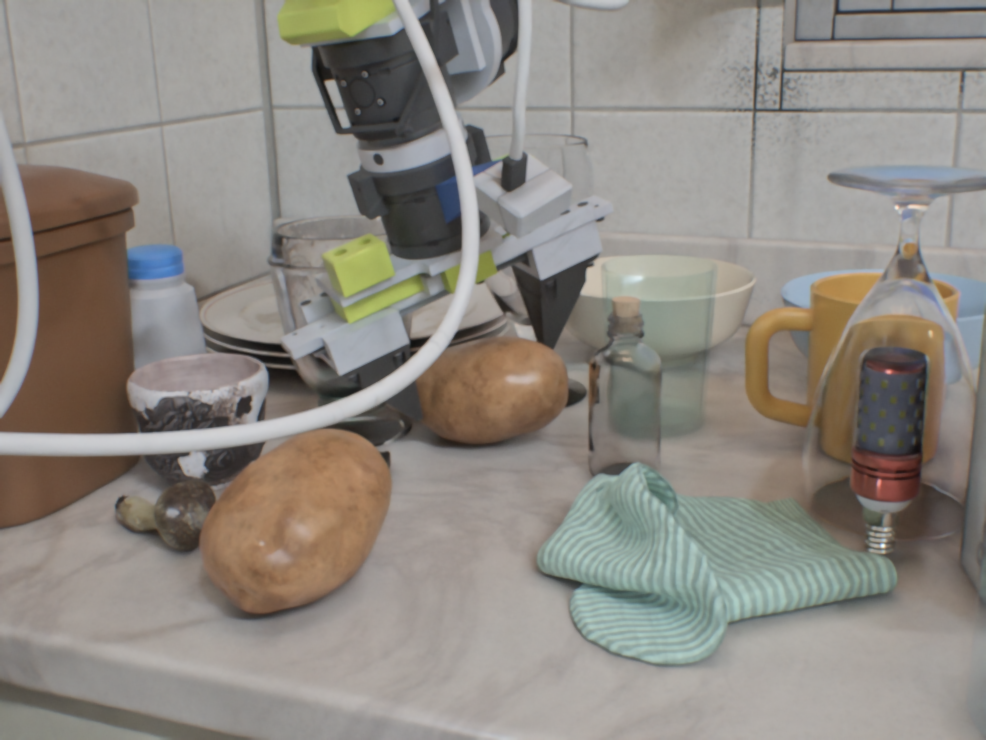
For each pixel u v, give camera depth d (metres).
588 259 0.668
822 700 0.435
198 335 0.760
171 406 0.604
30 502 0.604
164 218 0.938
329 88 1.040
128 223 0.639
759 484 0.632
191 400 0.604
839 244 0.903
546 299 0.672
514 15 0.645
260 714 0.460
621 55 0.937
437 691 0.447
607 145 0.962
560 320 0.690
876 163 0.890
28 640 0.498
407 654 0.473
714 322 0.804
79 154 0.842
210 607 0.515
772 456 0.671
